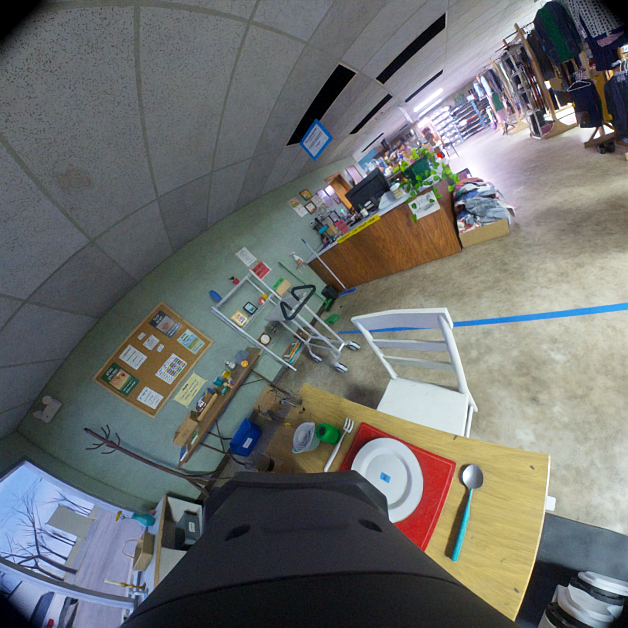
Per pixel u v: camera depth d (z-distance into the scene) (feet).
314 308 10.596
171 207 4.176
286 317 4.033
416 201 5.099
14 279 1.226
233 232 8.056
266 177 7.635
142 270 5.177
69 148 1.044
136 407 4.771
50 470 2.147
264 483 0.275
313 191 11.963
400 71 5.065
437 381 3.464
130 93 1.157
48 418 2.703
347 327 7.698
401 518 0.821
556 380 1.803
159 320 5.759
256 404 7.319
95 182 1.777
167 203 3.903
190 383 6.177
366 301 8.099
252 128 3.920
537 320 2.546
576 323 1.912
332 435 1.624
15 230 0.950
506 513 0.524
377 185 6.453
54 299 2.294
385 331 5.817
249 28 1.288
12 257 1.064
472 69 8.843
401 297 6.446
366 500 0.217
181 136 2.543
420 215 5.394
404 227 6.051
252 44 1.611
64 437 2.985
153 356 5.467
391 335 5.491
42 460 2.128
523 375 2.266
